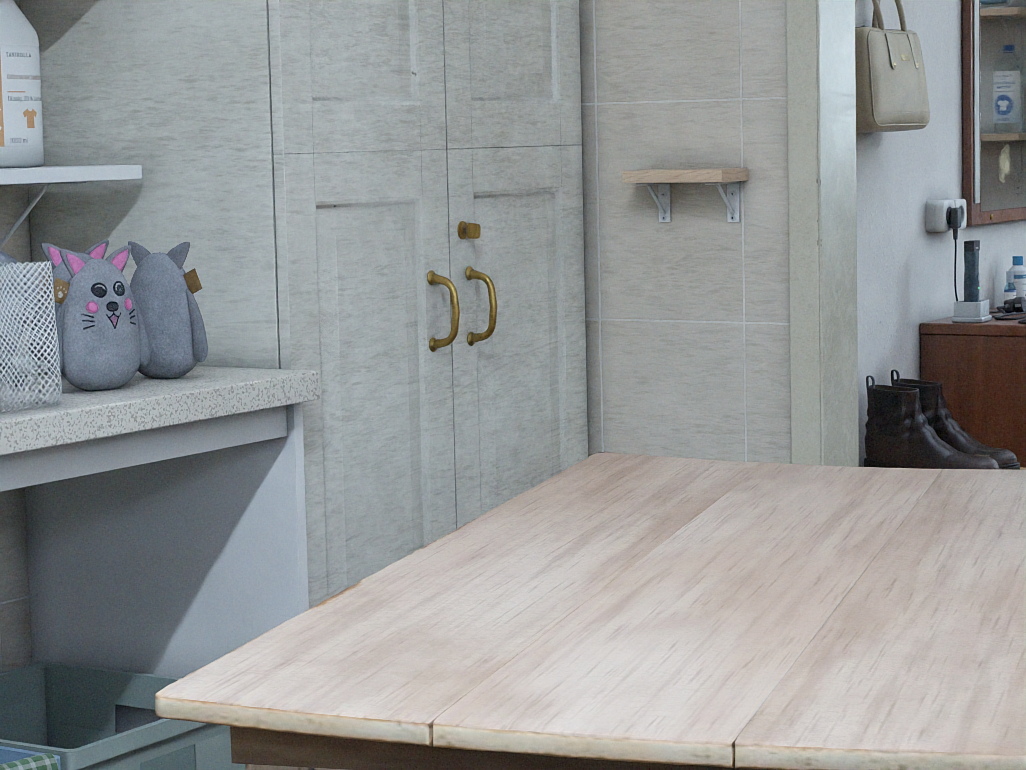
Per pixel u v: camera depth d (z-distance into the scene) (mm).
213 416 2919
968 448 4916
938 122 5283
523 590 2260
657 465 3064
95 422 2738
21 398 2704
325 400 3223
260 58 3118
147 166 3237
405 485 3382
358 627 2082
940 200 5238
